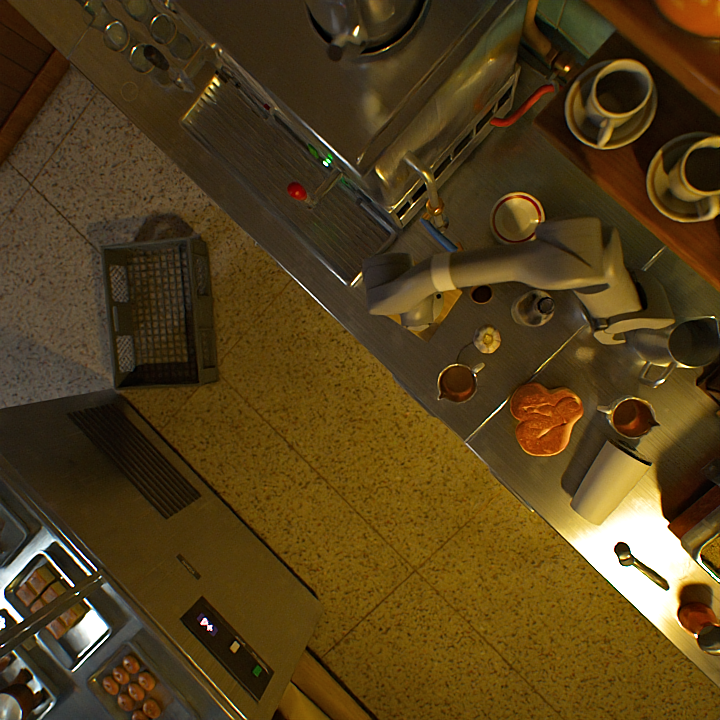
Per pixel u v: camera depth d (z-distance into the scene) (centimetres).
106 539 156.6
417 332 112.0
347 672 218.6
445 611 209.0
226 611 169.4
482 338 103.9
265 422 217.0
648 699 197.1
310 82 67.0
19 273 233.3
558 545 198.9
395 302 61.7
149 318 223.2
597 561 109.6
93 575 145.1
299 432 214.6
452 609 208.4
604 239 55.8
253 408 217.6
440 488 205.6
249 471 220.0
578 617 199.6
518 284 108.4
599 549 109.4
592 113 58.0
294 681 208.0
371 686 217.1
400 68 64.8
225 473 222.1
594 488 101.8
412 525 208.8
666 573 107.3
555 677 202.9
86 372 230.8
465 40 63.2
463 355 111.5
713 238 60.1
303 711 197.8
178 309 219.9
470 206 109.0
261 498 219.9
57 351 232.8
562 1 79.2
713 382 100.7
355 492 212.1
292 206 115.3
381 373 206.5
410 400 205.2
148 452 203.2
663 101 60.0
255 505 220.6
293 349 212.4
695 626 102.1
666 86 59.8
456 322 111.3
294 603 197.5
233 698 146.3
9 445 157.4
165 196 217.8
